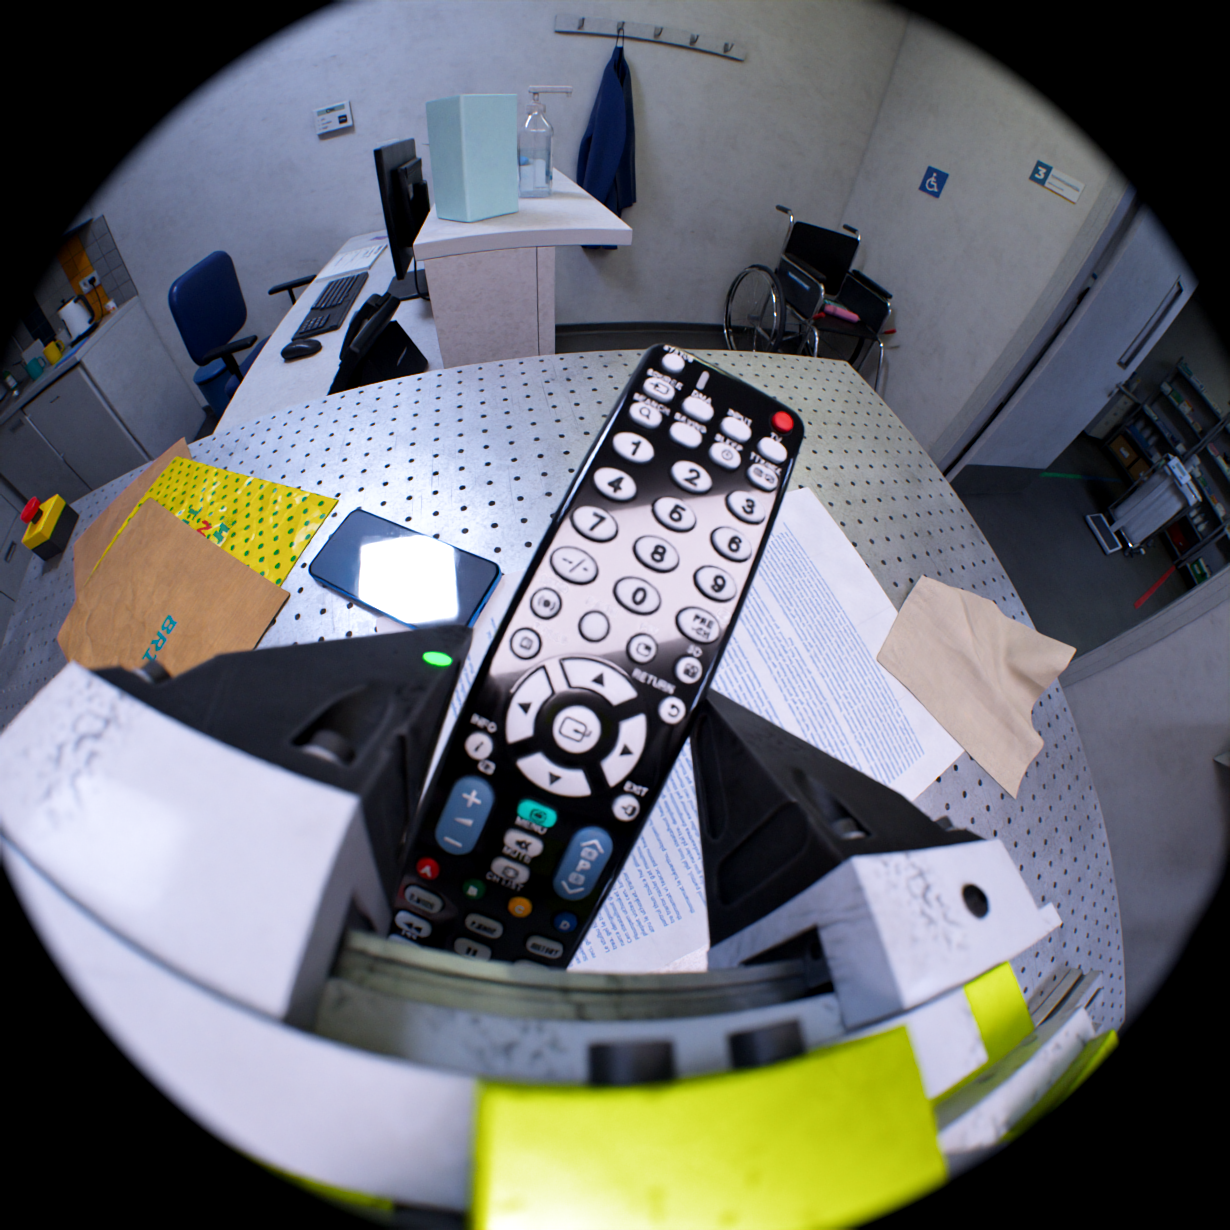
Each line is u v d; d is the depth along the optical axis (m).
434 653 0.072
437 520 0.340
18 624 0.214
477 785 0.081
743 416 0.099
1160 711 0.697
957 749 0.283
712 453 0.095
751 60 0.838
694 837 0.245
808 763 0.072
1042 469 1.813
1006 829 0.249
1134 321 0.733
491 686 0.085
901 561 0.371
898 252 1.402
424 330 0.799
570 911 0.082
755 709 0.289
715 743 0.085
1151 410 2.203
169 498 0.326
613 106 0.990
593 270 1.816
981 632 0.340
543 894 0.082
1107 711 0.930
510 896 0.081
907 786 0.267
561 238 0.414
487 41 0.672
